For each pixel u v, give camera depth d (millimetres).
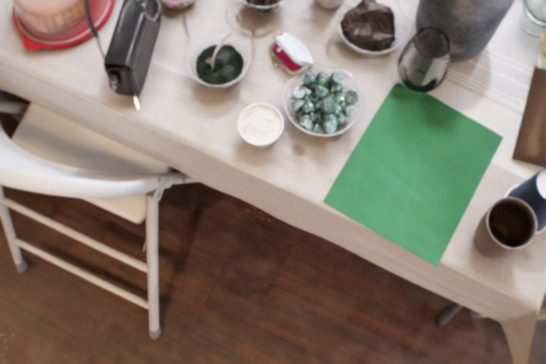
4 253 1742
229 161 1031
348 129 1050
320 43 1097
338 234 1113
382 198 1015
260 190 1080
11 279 1721
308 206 1037
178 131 1046
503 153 1043
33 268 1731
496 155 1041
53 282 1721
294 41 1091
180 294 1717
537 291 976
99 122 1163
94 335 1682
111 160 1370
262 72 1079
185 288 1722
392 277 1738
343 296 1722
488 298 1034
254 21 1109
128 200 1341
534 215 906
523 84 1081
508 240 989
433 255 990
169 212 1783
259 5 1071
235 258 1748
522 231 947
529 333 1029
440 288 1126
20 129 1382
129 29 984
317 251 1756
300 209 1072
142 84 1057
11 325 1684
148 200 1218
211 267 1740
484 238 925
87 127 1251
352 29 1057
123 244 1755
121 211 1335
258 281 1731
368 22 1060
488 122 1058
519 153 1029
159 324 1693
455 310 1484
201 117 1053
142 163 1363
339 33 1104
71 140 1383
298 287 1727
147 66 1067
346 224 1030
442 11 960
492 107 1067
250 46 1094
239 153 1036
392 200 1015
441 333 1696
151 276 1433
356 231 1039
